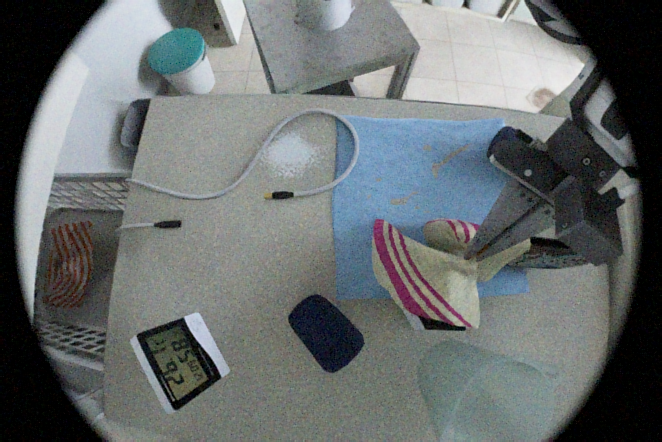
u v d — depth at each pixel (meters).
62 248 0.673
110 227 0.767
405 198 0.430
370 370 0.376
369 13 0.745
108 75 1.073
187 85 1.367
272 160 0.445
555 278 0.400
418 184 0.434
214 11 1.656
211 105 0.469
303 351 0.382
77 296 0.664
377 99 0.469
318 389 0.371
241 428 0.359
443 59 1.553
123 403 0.363
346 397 0.368
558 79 1.536
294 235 0.418
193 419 0.361
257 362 0.379
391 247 0.351
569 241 0.154
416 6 1.629
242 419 0.362
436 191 0.431
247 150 0.449
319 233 0.418
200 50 1.250
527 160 0.199
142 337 0.291
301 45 0.719
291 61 0.707
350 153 0.446
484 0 1.527
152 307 0.395
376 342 0.384
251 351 0.382
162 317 0.392
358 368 0.377
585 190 0.155
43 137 0.287
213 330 0.389
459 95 1.497
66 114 0.321
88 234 0.702
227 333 0.388
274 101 0.469
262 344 0.384
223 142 0.453
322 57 0.709
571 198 0.159
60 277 0.665
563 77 1.541
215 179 0.439
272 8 0.753
